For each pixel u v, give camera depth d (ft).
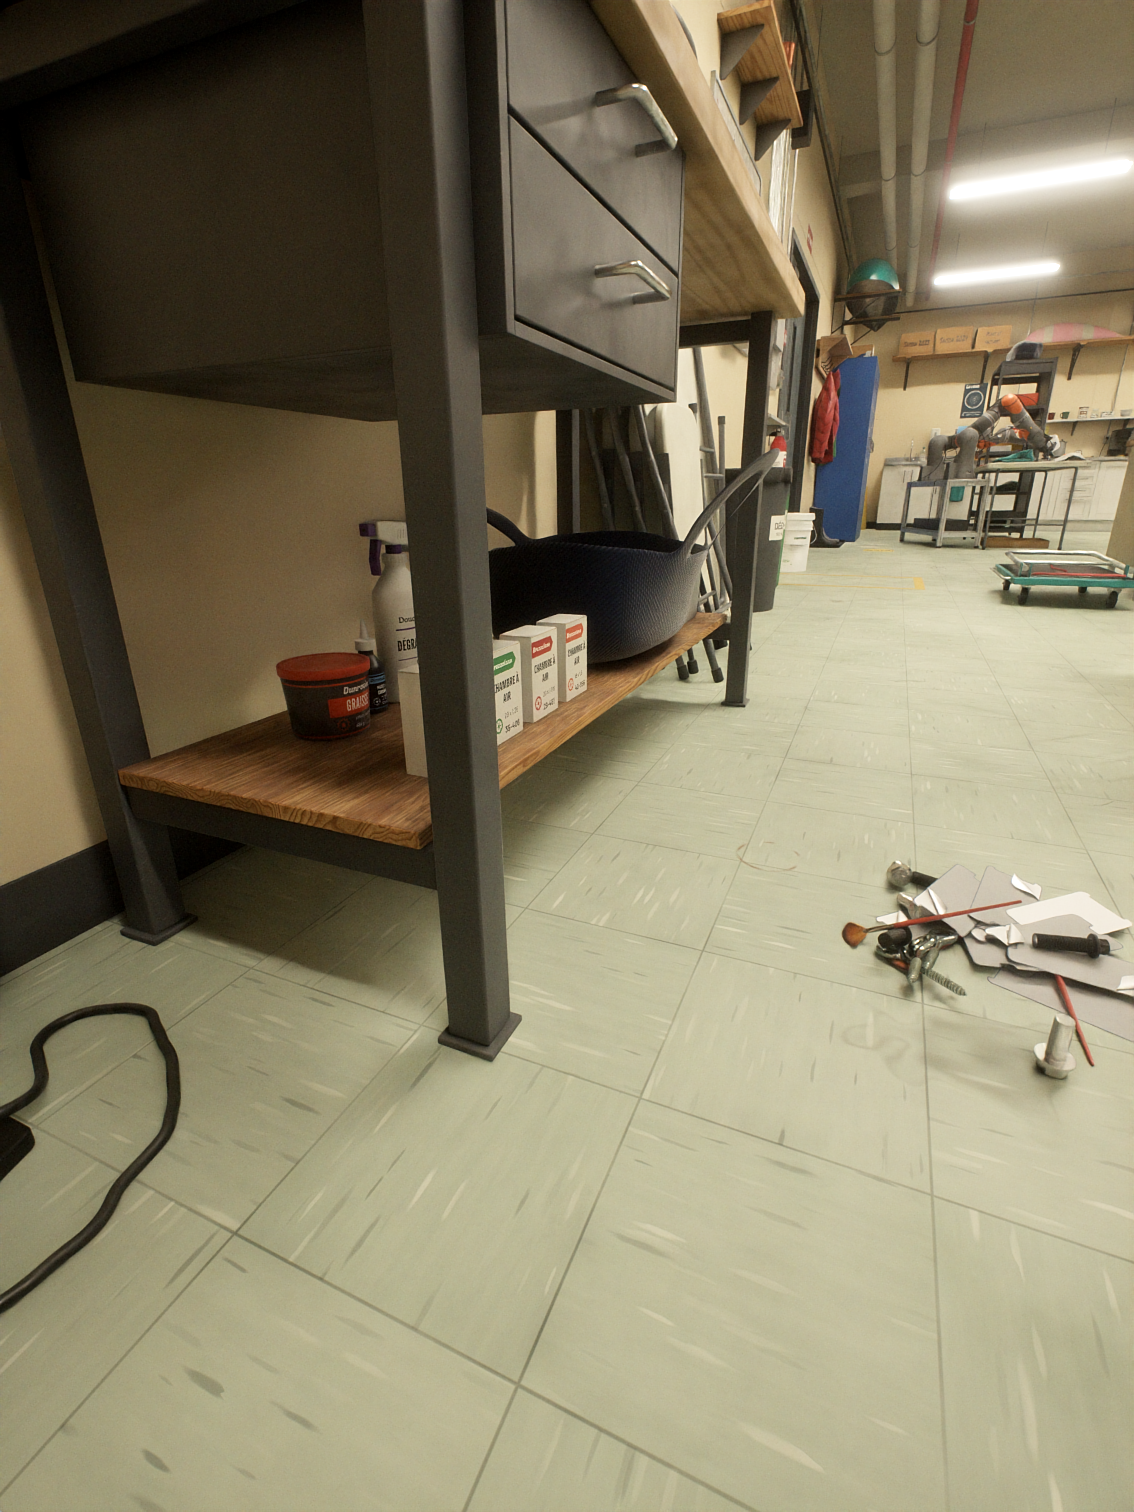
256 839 2.337
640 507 6.239
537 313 1.729
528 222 1.637
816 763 4.483
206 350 1.966
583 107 1.812
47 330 2.130
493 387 2.411
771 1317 1.465
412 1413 1.318
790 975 2.508
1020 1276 1.537
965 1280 1.530
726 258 3.720
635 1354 1.405
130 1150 1.859
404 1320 1.467
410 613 3.187
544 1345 1.421
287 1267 1.571
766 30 8.807
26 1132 1.848
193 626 3.096
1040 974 2.493
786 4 11.468
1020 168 18.385
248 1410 1.325
